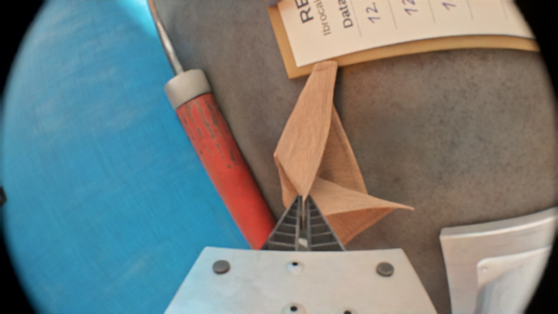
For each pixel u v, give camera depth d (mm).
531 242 86
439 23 94
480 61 91
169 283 330
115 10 265
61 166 228
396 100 143
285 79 200
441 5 87
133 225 300
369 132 170
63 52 215
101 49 261
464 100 109
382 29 120
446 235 146
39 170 201
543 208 82
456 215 146
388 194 185
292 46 171
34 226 187
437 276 183
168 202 342
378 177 184
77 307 213
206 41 246
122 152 294
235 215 299
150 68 321
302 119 179
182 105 256
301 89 194
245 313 52
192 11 234
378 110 156
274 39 184
